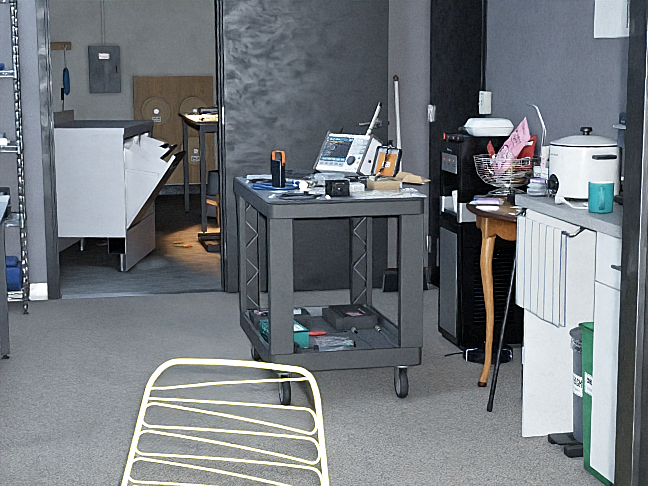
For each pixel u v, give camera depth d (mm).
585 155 4117
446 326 5974
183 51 12291
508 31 6067
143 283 7591
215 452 4344
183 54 12296
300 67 7098
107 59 12037
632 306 1825
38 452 4355
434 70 7283
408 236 4843
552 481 4038
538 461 4236
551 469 4154
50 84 6963
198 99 12174
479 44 6479
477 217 5247
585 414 4110
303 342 5075
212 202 10238
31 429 4624
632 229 1816
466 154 5680
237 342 6013
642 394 1830
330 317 5523
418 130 7417
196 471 4146
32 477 4097
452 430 4588
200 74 12361
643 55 1762
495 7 6237
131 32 12157
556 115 5510
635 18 1809
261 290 7265
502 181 5399
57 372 5457
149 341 6042
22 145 6911
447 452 4334
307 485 4006
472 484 4011
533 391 4489
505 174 5366
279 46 7063
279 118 7125
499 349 4799
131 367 5538
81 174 7871
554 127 5537
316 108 7147
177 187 12478
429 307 6833
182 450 4368
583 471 4134
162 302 7001
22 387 5213
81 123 8385
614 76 4917
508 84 6092
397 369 4985
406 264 4859
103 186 7876
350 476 4090
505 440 4468
